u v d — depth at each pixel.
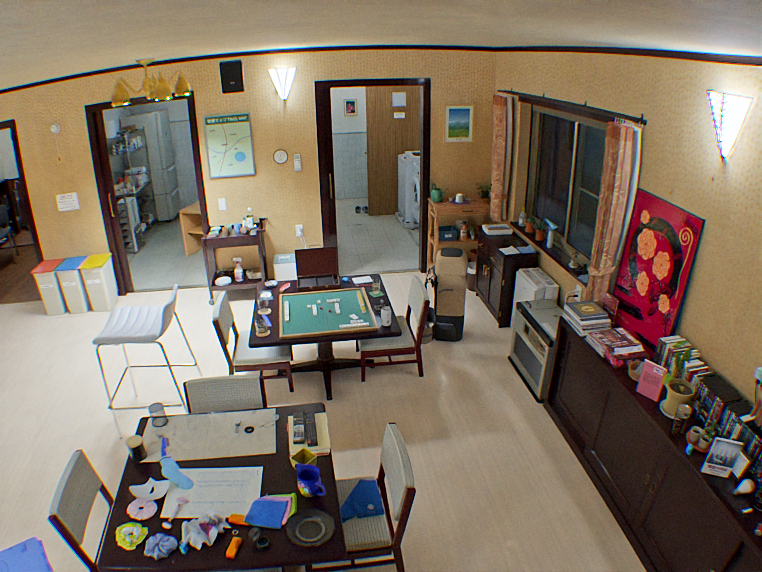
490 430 3.255
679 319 2.484
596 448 2.746
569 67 3.347
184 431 2.444
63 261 4.864
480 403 3.520
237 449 2.331
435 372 3.890
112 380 3.838
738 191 1.946
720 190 2.069
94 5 0.808
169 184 7.474
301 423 2.438
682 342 2.146
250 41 2.811
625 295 2.906
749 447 1.761
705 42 1.492
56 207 4.768
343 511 2.279
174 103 7.489
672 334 2.512
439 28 2.231
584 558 2.280
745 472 1.707
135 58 3.196
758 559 1.428
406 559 2.381
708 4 0.763
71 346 4.319
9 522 2.447
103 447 3.120
